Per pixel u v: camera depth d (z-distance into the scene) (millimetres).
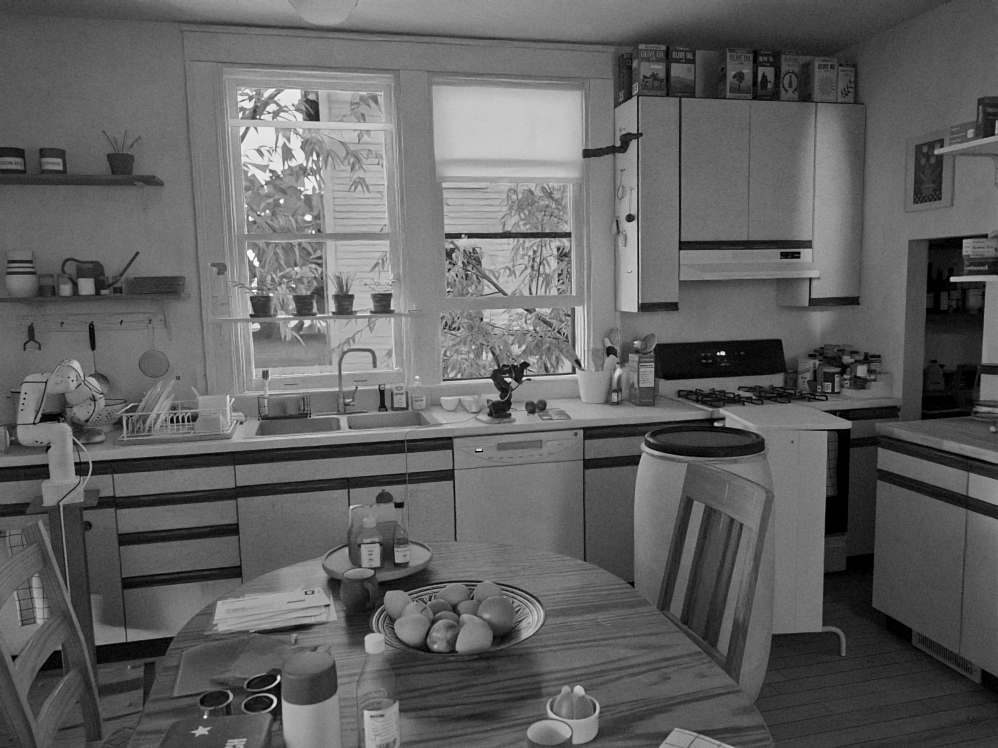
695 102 3774
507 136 3924
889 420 3865
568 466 3491
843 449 3797
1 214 3417
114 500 3062
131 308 3584
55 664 3138
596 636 1678
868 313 4063
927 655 3088
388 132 3860
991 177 3288
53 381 2810
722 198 3864
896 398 3846
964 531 2798
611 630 1705
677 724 1335
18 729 1444
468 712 1389
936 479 2913
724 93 3874
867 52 3973
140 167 3526
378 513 2084
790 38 3928
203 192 3580
